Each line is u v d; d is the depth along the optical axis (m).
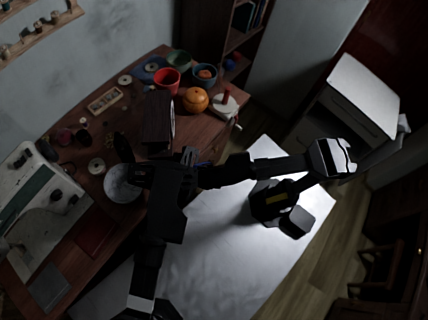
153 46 1.008
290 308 1.205
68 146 0.715
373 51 1.161
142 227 1.275
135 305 0.280
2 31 0.366
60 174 0.496
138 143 0.765
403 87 1.162
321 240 1.448
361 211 1.601
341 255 1.410
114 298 0.617
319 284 1.297
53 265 0.527
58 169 0.512
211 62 1.114
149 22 0.869
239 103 0.917
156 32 0.955
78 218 0.613
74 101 0.789
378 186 1.609
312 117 1.151
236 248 0.764
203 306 0.654
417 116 1.204
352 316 0.951
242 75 1.736
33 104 0.613
